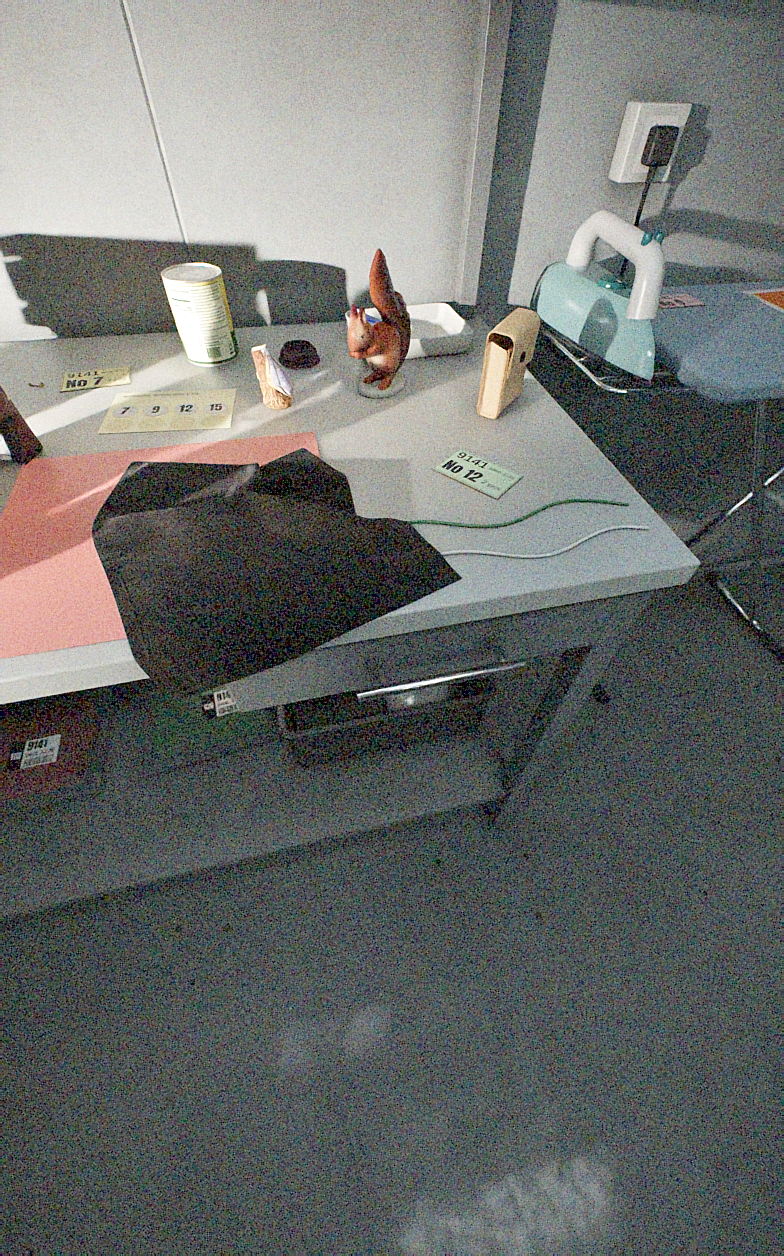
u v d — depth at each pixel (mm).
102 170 626
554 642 541
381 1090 836
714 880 1059
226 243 711
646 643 1469
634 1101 836
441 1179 773
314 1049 867
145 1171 770
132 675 383
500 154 708
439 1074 851
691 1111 830
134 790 960
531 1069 858
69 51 549
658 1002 922
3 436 511
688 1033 895
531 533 473
